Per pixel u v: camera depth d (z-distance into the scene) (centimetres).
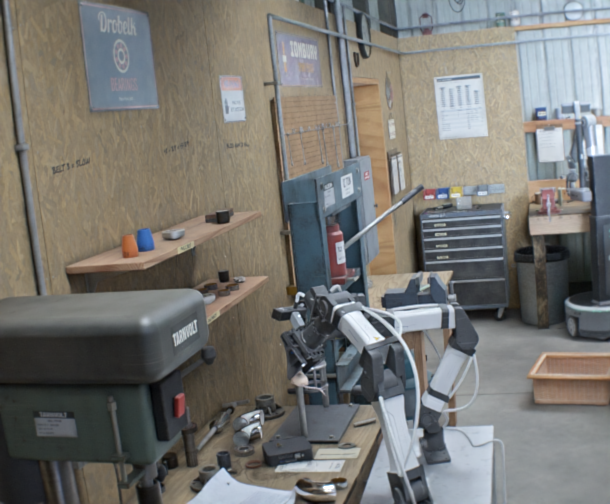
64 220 209.1
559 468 416.9
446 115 736.0
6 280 184.1
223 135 318.9
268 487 230.5
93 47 226.8
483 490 220.1
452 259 710.3
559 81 718.1
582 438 449.7
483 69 720.9
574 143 643.2
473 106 728.3
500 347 638.6
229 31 331.4
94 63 227.0
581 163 613.3
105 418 152.3
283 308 227.8
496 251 699.1
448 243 708.9
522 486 403.1
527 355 610.4
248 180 342.9
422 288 432.0
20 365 148.3
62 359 145.6
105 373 143.8
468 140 735.1
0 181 184.0
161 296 157.0
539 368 522.6
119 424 151.7
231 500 224.0
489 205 722.0
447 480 229.2
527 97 728.0
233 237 322.8
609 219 614.1
